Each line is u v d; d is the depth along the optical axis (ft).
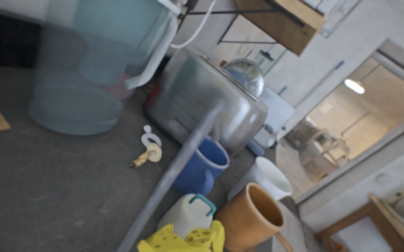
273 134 2.439
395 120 16.194
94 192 0.818
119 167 0.994
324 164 13.560
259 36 4.937
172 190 1.092
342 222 7.149
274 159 2.662
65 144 0.908
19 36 0.996
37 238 0.601
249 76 2.480
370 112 16.924
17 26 0.961
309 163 15.079
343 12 2.359
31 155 0.779
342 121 17.922
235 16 2.955
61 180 0.775
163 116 1.424
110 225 0.757
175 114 1.380
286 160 13.996
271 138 2.314
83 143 0.973
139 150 1.180
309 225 8.051
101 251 0.675
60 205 0.706
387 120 16.541
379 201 6.413
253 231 0.902
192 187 1.057
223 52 3.725
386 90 14.817
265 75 7.304
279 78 7.286
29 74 1.113
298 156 17.003
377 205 6.284
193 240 0.433
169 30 1.141
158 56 1.220
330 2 1.430
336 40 6.335
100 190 0.840
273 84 7.419
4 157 0.716
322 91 6.807
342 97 17.514
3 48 0.980
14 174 0.694
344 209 7.361
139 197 0.930
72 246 0.637
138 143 1.224
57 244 0.619
